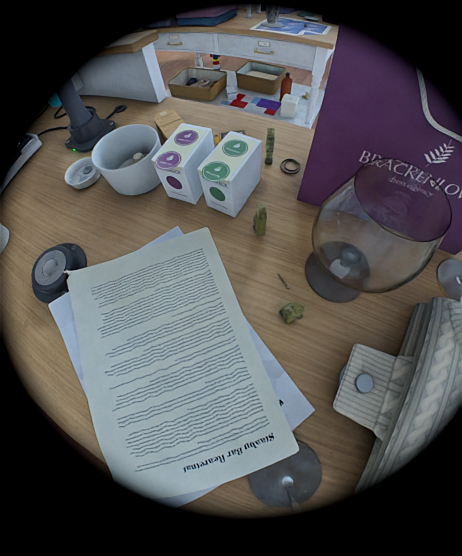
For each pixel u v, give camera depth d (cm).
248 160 28.5
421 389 19.1
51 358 25.2
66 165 39.5
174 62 243.0
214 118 43.7
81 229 33.1
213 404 23.3
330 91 19.5
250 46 113.4
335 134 23.2
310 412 22.8
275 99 168.7
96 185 36.9
